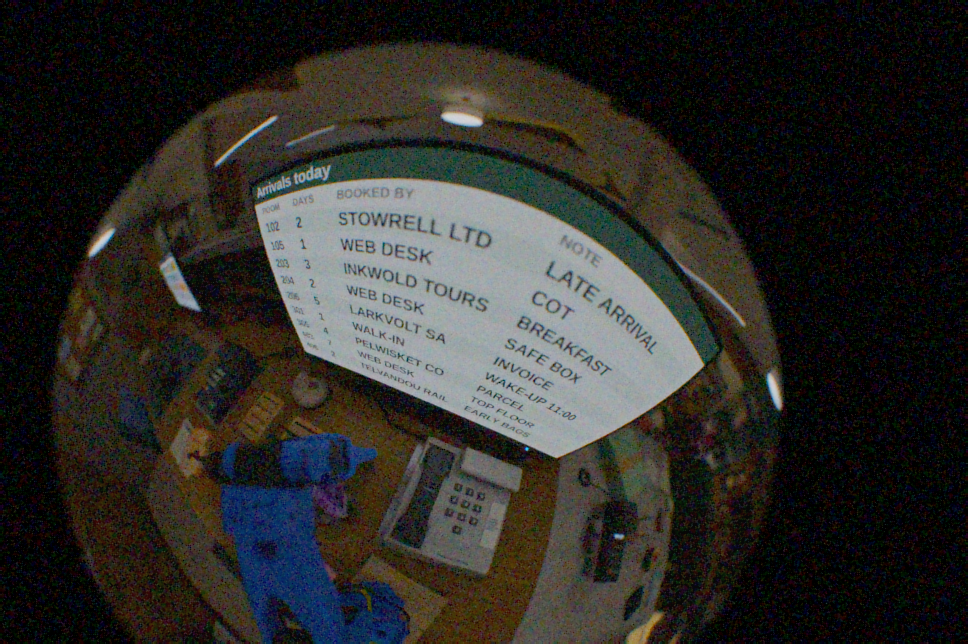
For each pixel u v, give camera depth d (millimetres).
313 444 98
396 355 245
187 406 349
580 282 91
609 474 380
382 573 252
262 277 336
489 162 53
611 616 164
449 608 238
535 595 246
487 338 170
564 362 149
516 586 260
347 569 260
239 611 462
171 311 585
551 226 73
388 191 89
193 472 263
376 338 233
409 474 358
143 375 354
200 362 431
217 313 574
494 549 273
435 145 51
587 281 88
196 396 343
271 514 72
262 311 517
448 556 266
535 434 256
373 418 410
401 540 254
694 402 1318
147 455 614
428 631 211
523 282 114
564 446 246
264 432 334
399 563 278
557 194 53
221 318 554
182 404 348
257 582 61
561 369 157
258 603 54
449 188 78
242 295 493
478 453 327
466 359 203
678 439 964
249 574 61
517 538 311
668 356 76
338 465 144
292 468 86
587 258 76
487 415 270
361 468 355
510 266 109
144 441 252
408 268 142
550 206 62
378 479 349
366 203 100
